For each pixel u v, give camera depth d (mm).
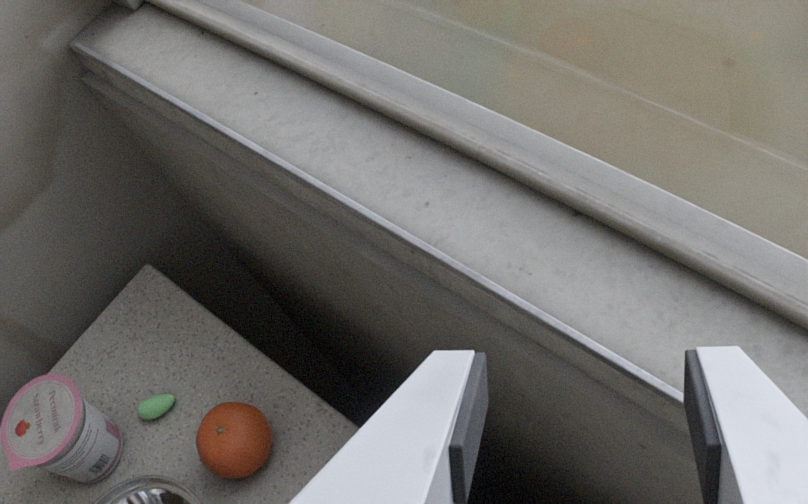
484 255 415
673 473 405
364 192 456
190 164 605
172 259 787
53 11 591
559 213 415
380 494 109
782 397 125
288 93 511
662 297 377
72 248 699
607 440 439
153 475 579
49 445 574
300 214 501
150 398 637
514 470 748
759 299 357
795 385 340
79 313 734
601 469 506
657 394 355
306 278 661
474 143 439
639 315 376
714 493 120
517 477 771
